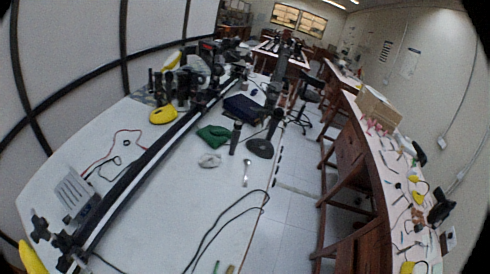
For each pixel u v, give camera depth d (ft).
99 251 0.931
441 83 3.181
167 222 1.399
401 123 6.603
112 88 4.163
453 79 2.225
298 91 7.386
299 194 5.365
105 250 0.968
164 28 5.111
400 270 0.969
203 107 2.461
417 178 2.028
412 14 4.418
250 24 27.764
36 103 1.708
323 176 5.572
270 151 2.270
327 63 10.982
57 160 1.399
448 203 1.109
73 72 2.563
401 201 2.008
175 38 6.023
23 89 1.184
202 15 6.866
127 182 1.377
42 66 1.562
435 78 3.618
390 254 1.258
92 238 0.880
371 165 2.972
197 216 1.523
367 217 4.746
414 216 1.647
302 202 5.131
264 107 2.522
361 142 3.740
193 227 1.427
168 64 1.955
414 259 1.018
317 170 6.378
